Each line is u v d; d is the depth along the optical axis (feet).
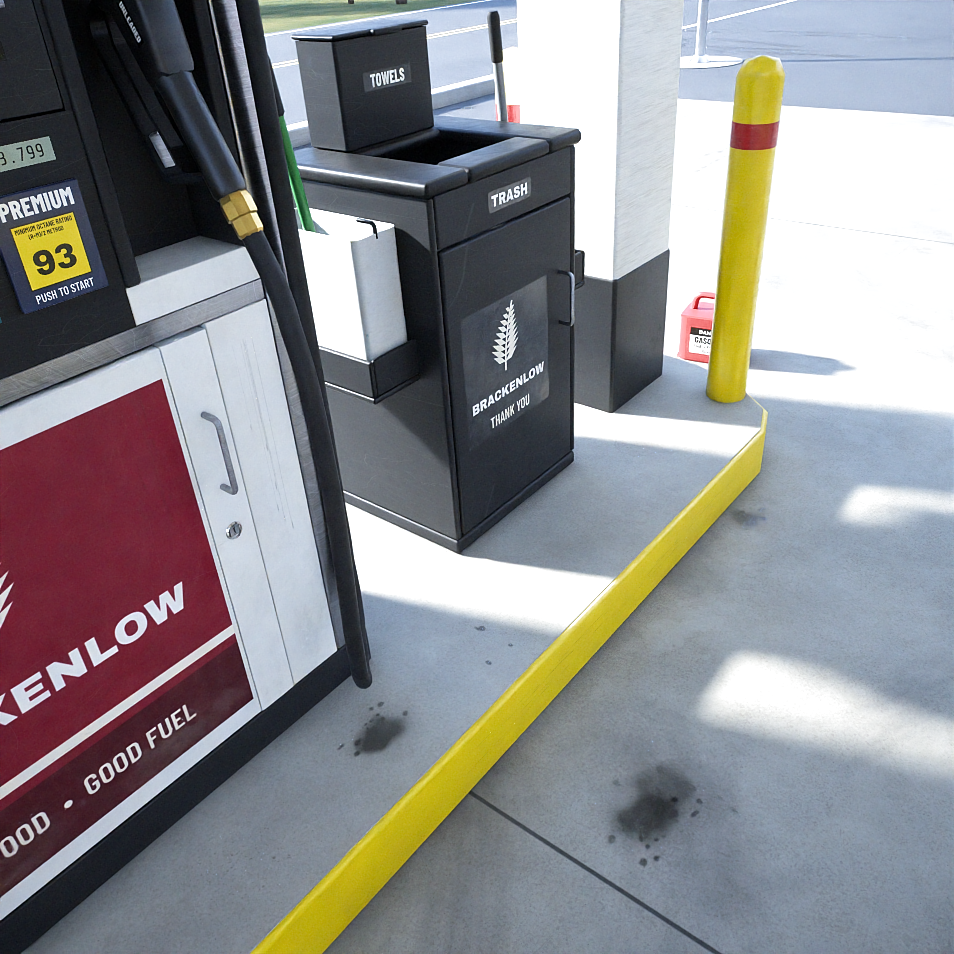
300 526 4.616
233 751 4.719
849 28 35.445
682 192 16.040
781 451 8.223
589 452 7.469
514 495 6.747
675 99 7.225
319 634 5.016
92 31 3.297
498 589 5.996
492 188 5.358
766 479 7.835
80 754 3.907
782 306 11.203
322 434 3.582
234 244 3.841
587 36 6.497
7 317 3.097
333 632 5.120
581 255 6.792
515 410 6.330
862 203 14.824
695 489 6.900
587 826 4.940
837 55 29.359
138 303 3.486
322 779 4.727
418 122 6.051
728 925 4.413
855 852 4.713
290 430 4.348
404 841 4.695
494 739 5.196
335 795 4.634
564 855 4.795
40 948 4.011
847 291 11.511
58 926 4.097
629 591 6.214
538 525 6.607
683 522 6.675
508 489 6.593
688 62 29.743
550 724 5.583
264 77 3.445
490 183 5.328
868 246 12.963
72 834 4.008
